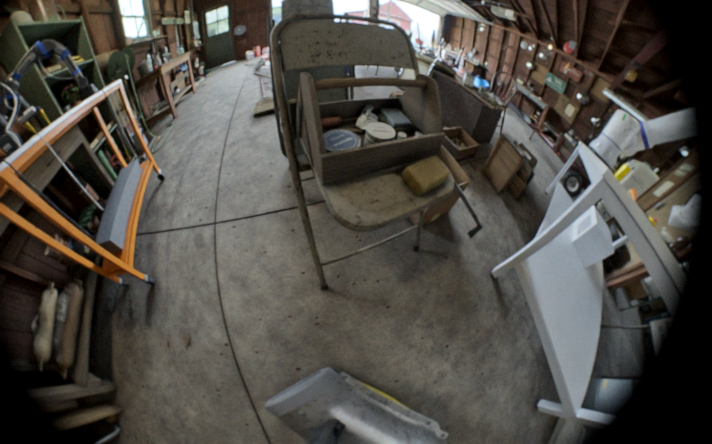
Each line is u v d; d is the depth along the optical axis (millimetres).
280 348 453
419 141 412
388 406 157
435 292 598
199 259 674
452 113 1372
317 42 381
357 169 406
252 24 3289
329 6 694
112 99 702
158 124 1709
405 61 464
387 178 422
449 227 816
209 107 1772
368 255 748
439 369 317
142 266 541
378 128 422
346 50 409
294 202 927
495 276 545
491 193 960
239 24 3096
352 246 778
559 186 687
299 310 581
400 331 499
